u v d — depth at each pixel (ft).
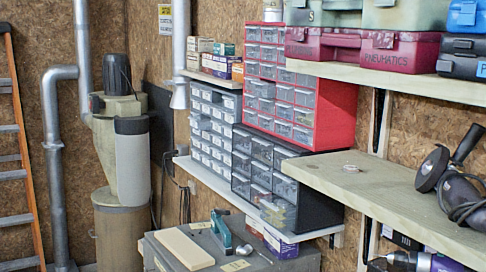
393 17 3.181
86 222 12.331
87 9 10.632
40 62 10.926
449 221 3.270
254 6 6.602
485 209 2.934
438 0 3.091
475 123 3.671
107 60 9.839
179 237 5.776
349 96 4.948
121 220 10.343
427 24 3.092
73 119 11.580
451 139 4.098
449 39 2.895
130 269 10.690
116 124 9.361
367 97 4.903
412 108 4.422
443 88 2.937
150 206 10.175
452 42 2.879
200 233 6.038
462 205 2.986
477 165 3.911
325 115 4.844
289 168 4.473
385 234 4.680
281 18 5.539
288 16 4.211
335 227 5.350
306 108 5.189
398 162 4.635
